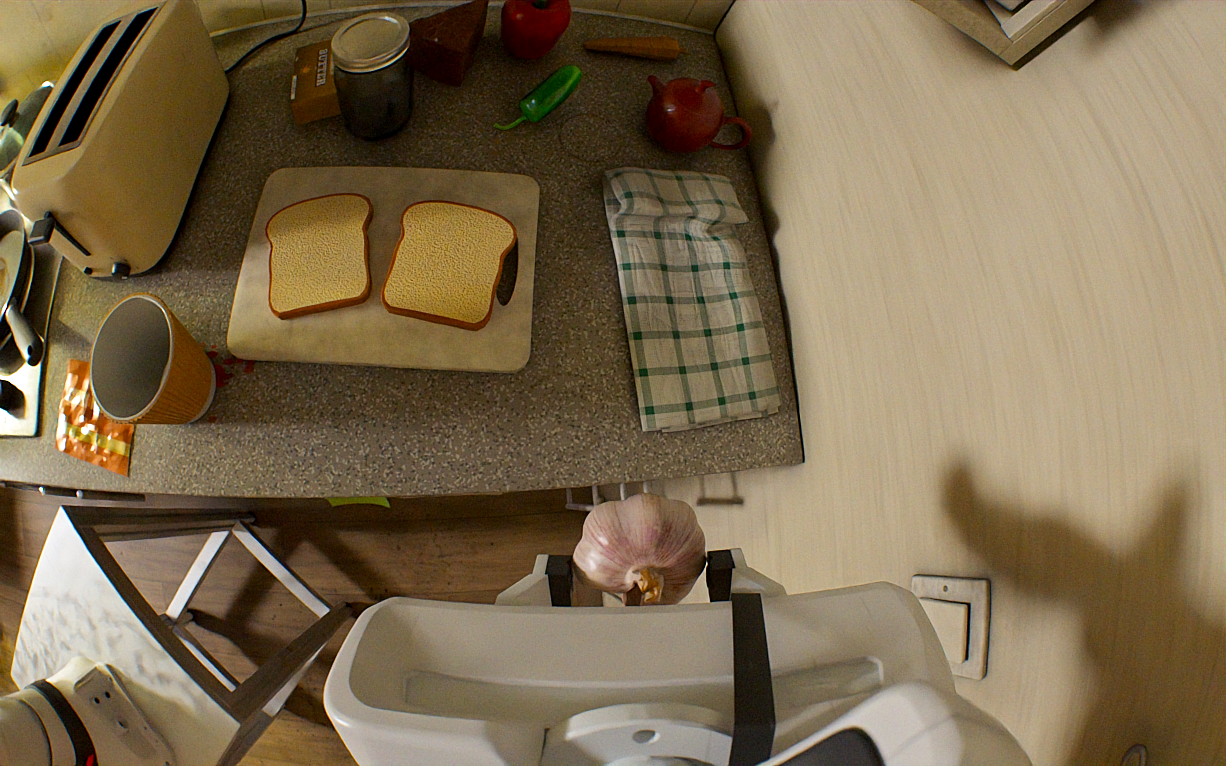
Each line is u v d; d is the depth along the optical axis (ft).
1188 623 0.401
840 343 1.533
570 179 1.693
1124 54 0.457
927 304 1.174
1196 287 0.447
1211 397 0.428
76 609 1.116
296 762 3.158
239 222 1.341
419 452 1.393
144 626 1.258
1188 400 0.482
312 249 1.331
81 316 1.080
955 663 0.981
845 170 1.422
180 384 0.977
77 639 1.075
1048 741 0.653
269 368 1.304
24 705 0.491
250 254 1.306
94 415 1.049
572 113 1.756
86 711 0.827
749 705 0.368
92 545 1.276
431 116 1.602
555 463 1.494
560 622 0.532
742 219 1.707
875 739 0.174
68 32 0.776
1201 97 0.312
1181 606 0.431
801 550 1.736
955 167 1.013
